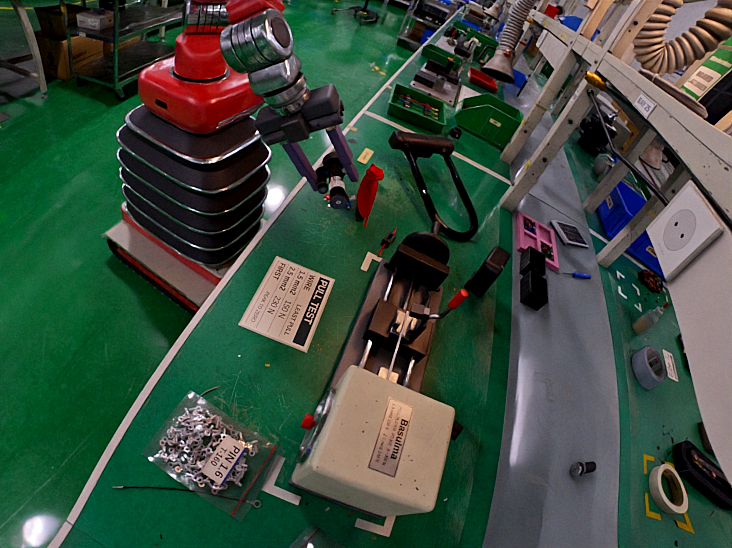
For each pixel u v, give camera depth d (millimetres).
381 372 488
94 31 1695
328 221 727
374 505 353
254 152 1081
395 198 840
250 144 1048
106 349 1166
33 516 735
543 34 1151
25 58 1912
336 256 676
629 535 461
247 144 1028
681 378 790
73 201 1494
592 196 1139
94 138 1794
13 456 804
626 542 451
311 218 718
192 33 772
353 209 772
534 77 2489
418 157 995
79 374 1073
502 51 1393
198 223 1083
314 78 2994
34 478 795
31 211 1375
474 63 2012
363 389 369
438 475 331
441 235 807
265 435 448
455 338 639
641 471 557
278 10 411
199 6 702
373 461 324
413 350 531
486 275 647
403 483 318
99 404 1042
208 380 470
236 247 1279
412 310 508
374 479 314
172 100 837
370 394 367
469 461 501
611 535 456
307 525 391
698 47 568
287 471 428
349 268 667
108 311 1254
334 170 629
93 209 1506
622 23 535
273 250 641
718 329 208
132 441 387
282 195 1928
